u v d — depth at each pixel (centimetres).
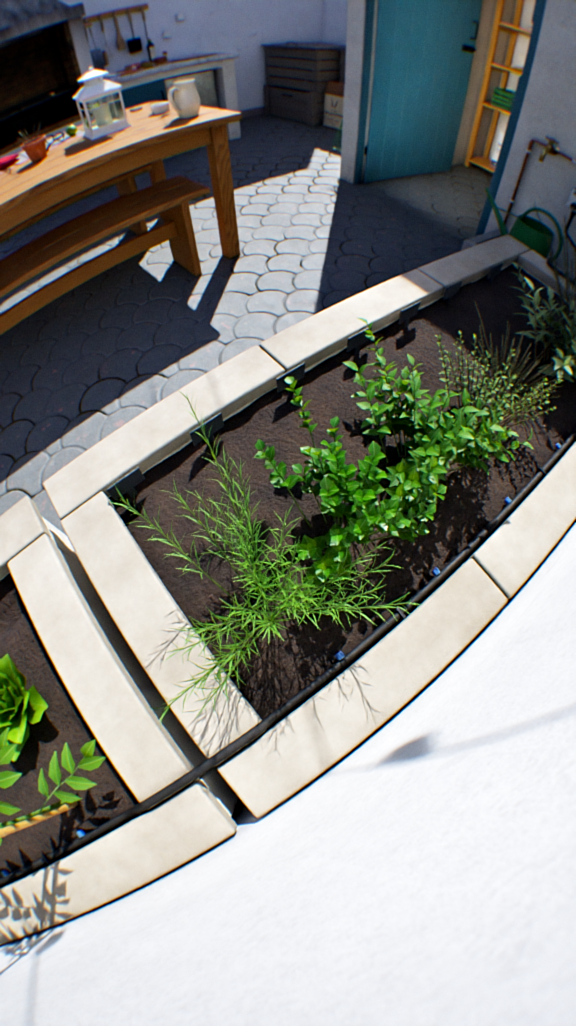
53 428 145.1
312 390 89.7
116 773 61.3
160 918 33.5
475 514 77.0
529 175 128.0
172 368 153.0
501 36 131.9
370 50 127.6
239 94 274.7
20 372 159.2
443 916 13.4
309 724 59.9
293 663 68.1
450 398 87.9
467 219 201.1
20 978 24.9
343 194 210.9
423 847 21.2
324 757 57.8
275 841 41.6
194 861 52.5
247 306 165.6
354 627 70.6
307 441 84.7
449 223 197.5
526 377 90.5
